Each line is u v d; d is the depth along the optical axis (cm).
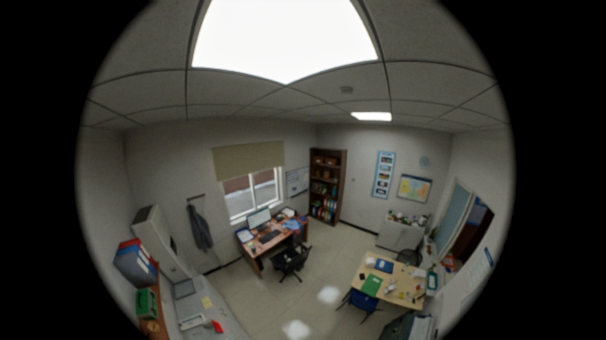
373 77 47.6
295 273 191.9
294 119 237.8
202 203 155.5
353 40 24.6
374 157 244.0
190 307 53.3
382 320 71.2
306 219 249.4
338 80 59.6
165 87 33.9
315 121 270.0
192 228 135.5
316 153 348.6
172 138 110.4
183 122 117.3
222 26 16.2
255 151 207.2
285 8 14.1
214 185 167.8
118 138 44.2
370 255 145.7
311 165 340.4
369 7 9.5
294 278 180.9
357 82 58.1
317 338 70.5
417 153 173.6
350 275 173.9
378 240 224.8
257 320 97.2
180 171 126.1
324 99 101.0
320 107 133.7
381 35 18.0
